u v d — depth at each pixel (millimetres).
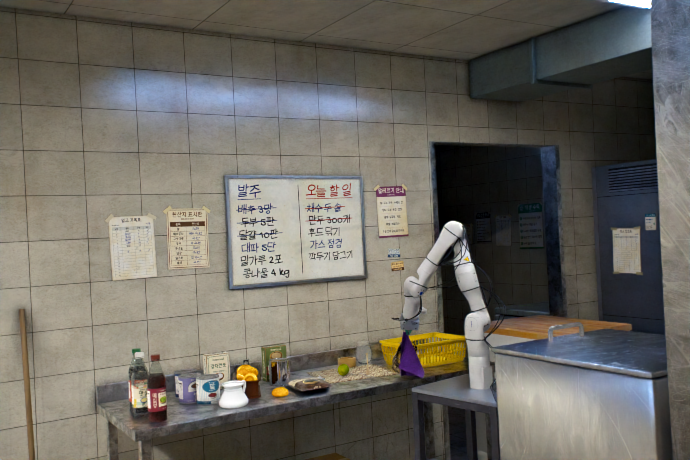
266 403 3110
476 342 3154
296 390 3340
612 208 4880
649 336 1918
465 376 3439
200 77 3615
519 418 1790
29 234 3183
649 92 5495
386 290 4178
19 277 3158
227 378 3462
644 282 4697
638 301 4741
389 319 4184
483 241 7263
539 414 1733
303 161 3911
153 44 3495
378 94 4183
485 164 7198
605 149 5217
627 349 1741
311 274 3909
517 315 5494
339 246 4007
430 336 4070
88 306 3305
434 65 4407
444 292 7829
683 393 1406
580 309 5037
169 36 3537
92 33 3347
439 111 4419
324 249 3955
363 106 4126
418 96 4336
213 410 3033
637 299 4747
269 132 3808
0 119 3136
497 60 4326
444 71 4447
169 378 3453
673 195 1405
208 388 3129
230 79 3699
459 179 7541
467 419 3472
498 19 3691
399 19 3600
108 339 3348
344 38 3898
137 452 3406
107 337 3346
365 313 4097
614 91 5283
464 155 7459
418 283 3265
